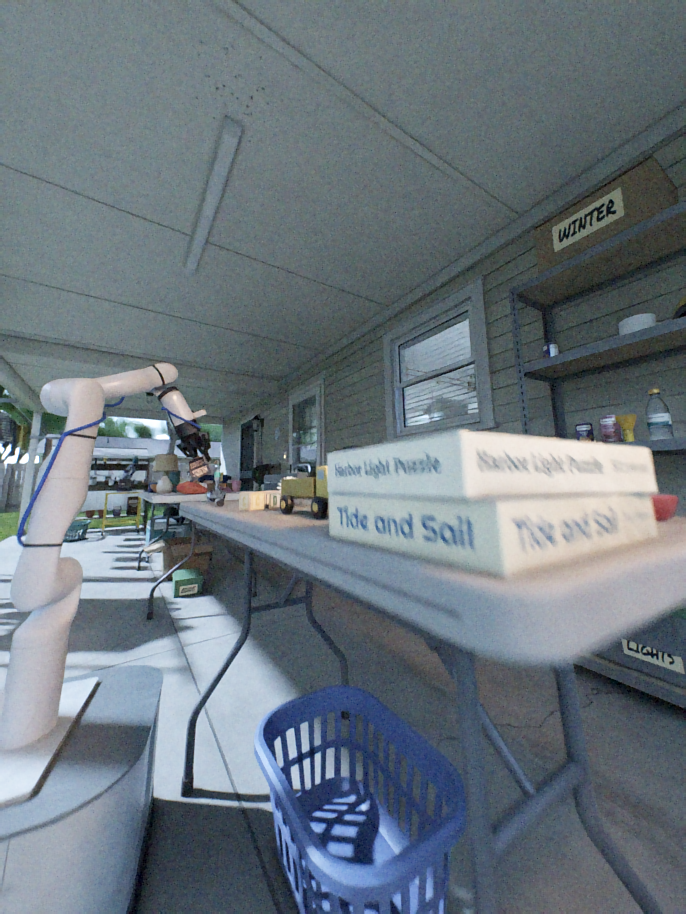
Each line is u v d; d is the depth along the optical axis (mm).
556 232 1626
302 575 452
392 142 1676
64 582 752
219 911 690
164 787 952
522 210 2109
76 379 801
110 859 605
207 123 1584
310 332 3675
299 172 1818
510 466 242
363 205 2031
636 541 317
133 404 6804
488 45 1342
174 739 1119
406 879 546
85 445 799
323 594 2464
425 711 1225
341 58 1362
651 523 344
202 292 2902
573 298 1850
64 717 764
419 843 580
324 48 1332
